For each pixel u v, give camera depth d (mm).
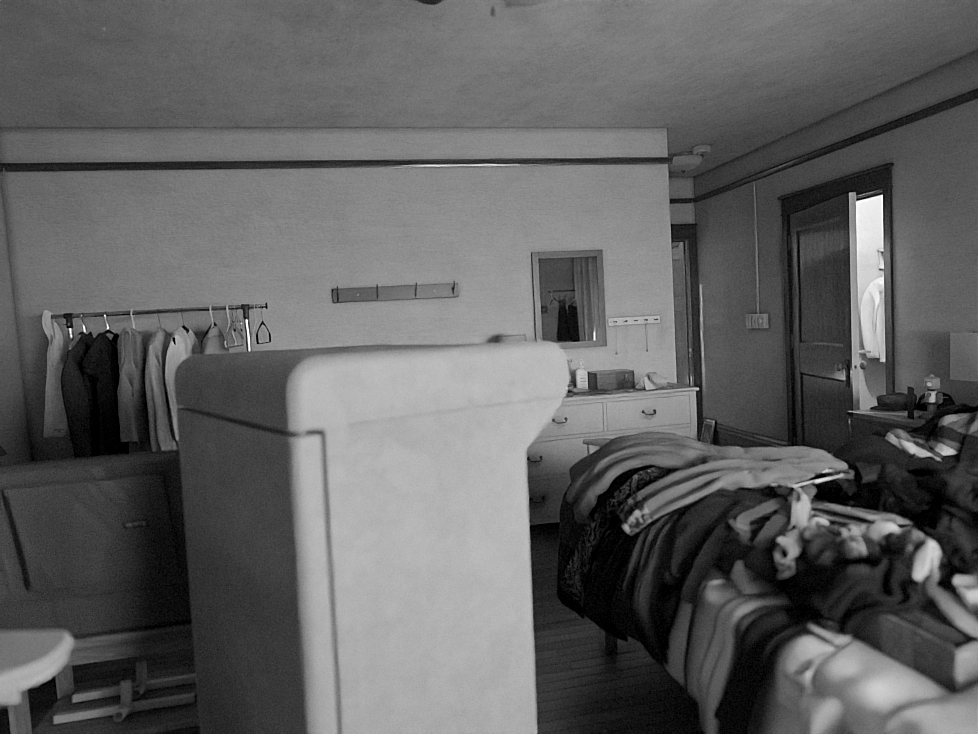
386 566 1297
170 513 1929
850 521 1835
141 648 2088
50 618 1992
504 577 1511
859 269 5596
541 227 4420
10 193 3778
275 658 1306
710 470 2073
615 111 4110
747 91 3876
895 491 1925
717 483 1969
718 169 5881
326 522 1215
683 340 6561
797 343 4968
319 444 1188
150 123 3819
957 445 2502
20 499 1821
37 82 3132
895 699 1193
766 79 3688
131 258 3925
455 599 1426
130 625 2039
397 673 1317
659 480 2113
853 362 4149
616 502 2248
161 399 3454
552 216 4431
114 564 1933
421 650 1352
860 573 1392
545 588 3319
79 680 2680
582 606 2407
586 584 2552
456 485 1399
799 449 2107
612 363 4578
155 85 3255
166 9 2512
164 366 3594
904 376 4041
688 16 2836
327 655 1206
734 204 5678
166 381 3433
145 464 1877
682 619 1837
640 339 4610
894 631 1322
